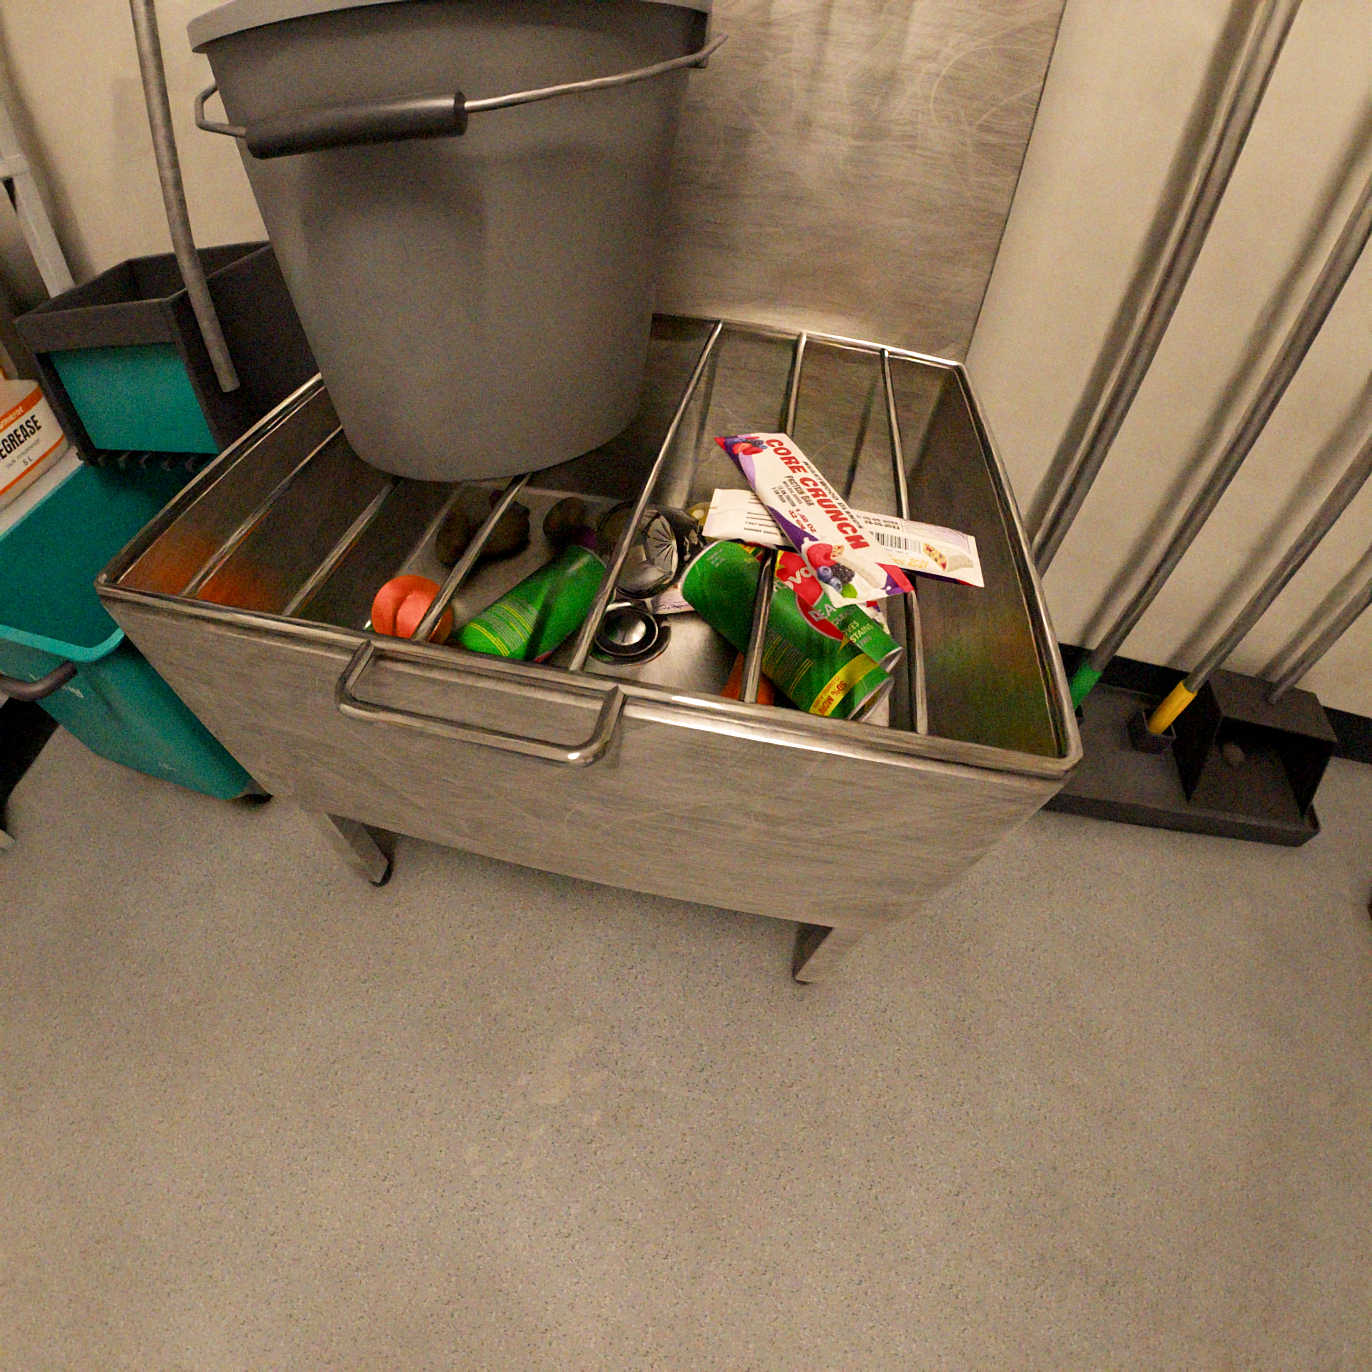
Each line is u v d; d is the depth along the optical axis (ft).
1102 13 1.080
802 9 1.194
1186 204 1.370
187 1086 1.653
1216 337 1.621
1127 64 1.154
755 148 1.494
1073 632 2.676
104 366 1.587
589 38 0.656
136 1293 1.218
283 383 1.932
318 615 1.740
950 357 1.841
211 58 0.626
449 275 0.859
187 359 1.502
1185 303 1.580
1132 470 2.054
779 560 1.853
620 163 0.843
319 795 1.484
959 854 1.080
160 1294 1.235
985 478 1.447
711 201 1.629
